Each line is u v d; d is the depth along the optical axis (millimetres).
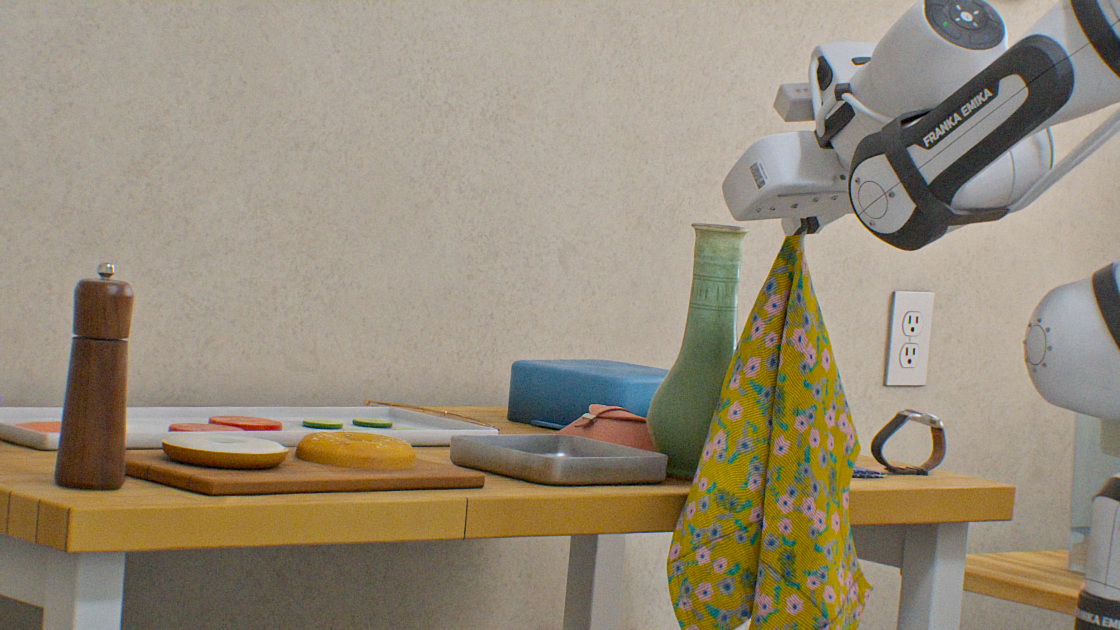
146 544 2612
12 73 3207
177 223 3351
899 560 3319
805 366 2926
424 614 3619
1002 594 3703
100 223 3291
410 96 3530
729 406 2941
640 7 3733
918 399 4105
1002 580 3705
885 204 2661
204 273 3379
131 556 3357
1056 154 4227
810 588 2905
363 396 3531
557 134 3671
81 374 2666
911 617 3292
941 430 3309
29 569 2678
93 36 3262
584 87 3690
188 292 3369
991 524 4220
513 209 3641
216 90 3365
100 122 3278
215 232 3383
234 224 3397
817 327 2945
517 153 3636
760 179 2827
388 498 2775
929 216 2647
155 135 3322
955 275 4126
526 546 3706
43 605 2662
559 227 3688
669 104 3777
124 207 3307
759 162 2831
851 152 2805
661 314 3804
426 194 3558
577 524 2910
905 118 2703
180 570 3399
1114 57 2515
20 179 3225
